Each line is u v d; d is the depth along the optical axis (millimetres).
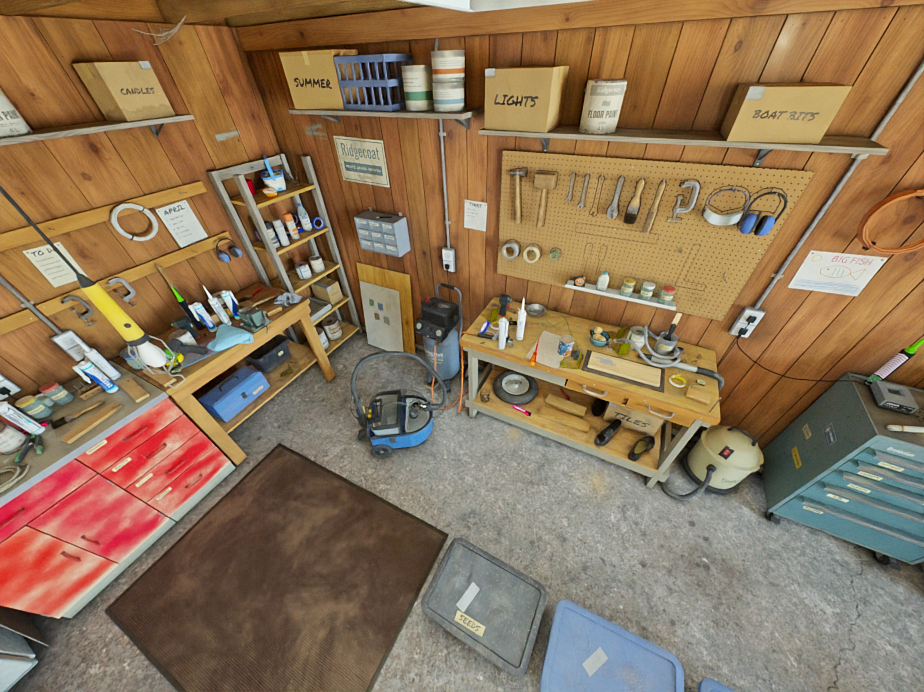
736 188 1564
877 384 1685
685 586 1919
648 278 1998
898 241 1445
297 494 2396
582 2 1429
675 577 1953
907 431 1543
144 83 1775
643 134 1481
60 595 1790
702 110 1476
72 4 1687
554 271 2253
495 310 2364
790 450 2070
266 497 2386
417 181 2342
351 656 1732
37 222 1743
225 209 2506
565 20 1487
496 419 2847
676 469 2457
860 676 1625
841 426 1740
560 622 1601
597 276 2136
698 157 1578
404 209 2540
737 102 1296
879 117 1268
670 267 1905
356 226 2661
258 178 2660
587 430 2420
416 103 1798
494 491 2374
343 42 1980
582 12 1447
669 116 1537
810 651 1697
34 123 1646
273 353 2859
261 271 2841
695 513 2220
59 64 1661
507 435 2723
